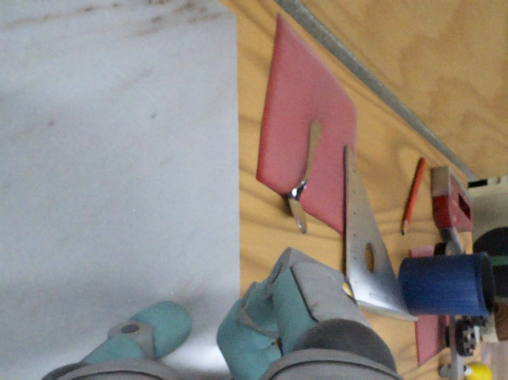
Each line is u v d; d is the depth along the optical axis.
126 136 0.254
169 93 0.284
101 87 0.244
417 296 0.576
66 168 0.223
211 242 0.303
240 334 0.193
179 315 0.220
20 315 0.199
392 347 0.557
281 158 0.385
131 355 0.187
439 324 0.722
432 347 0.682
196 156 0.299
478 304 0.537
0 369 0.191
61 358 0.213
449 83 0.608
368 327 0.098
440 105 0.678
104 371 0.079
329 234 0.448
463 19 0.468
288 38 0.411
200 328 0.288
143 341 0.197
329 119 0.466
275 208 0.373
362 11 0.452
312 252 0.418
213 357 0.296
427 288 0.566
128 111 0.257
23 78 0.209
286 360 0.082
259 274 0.347
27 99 0.210
